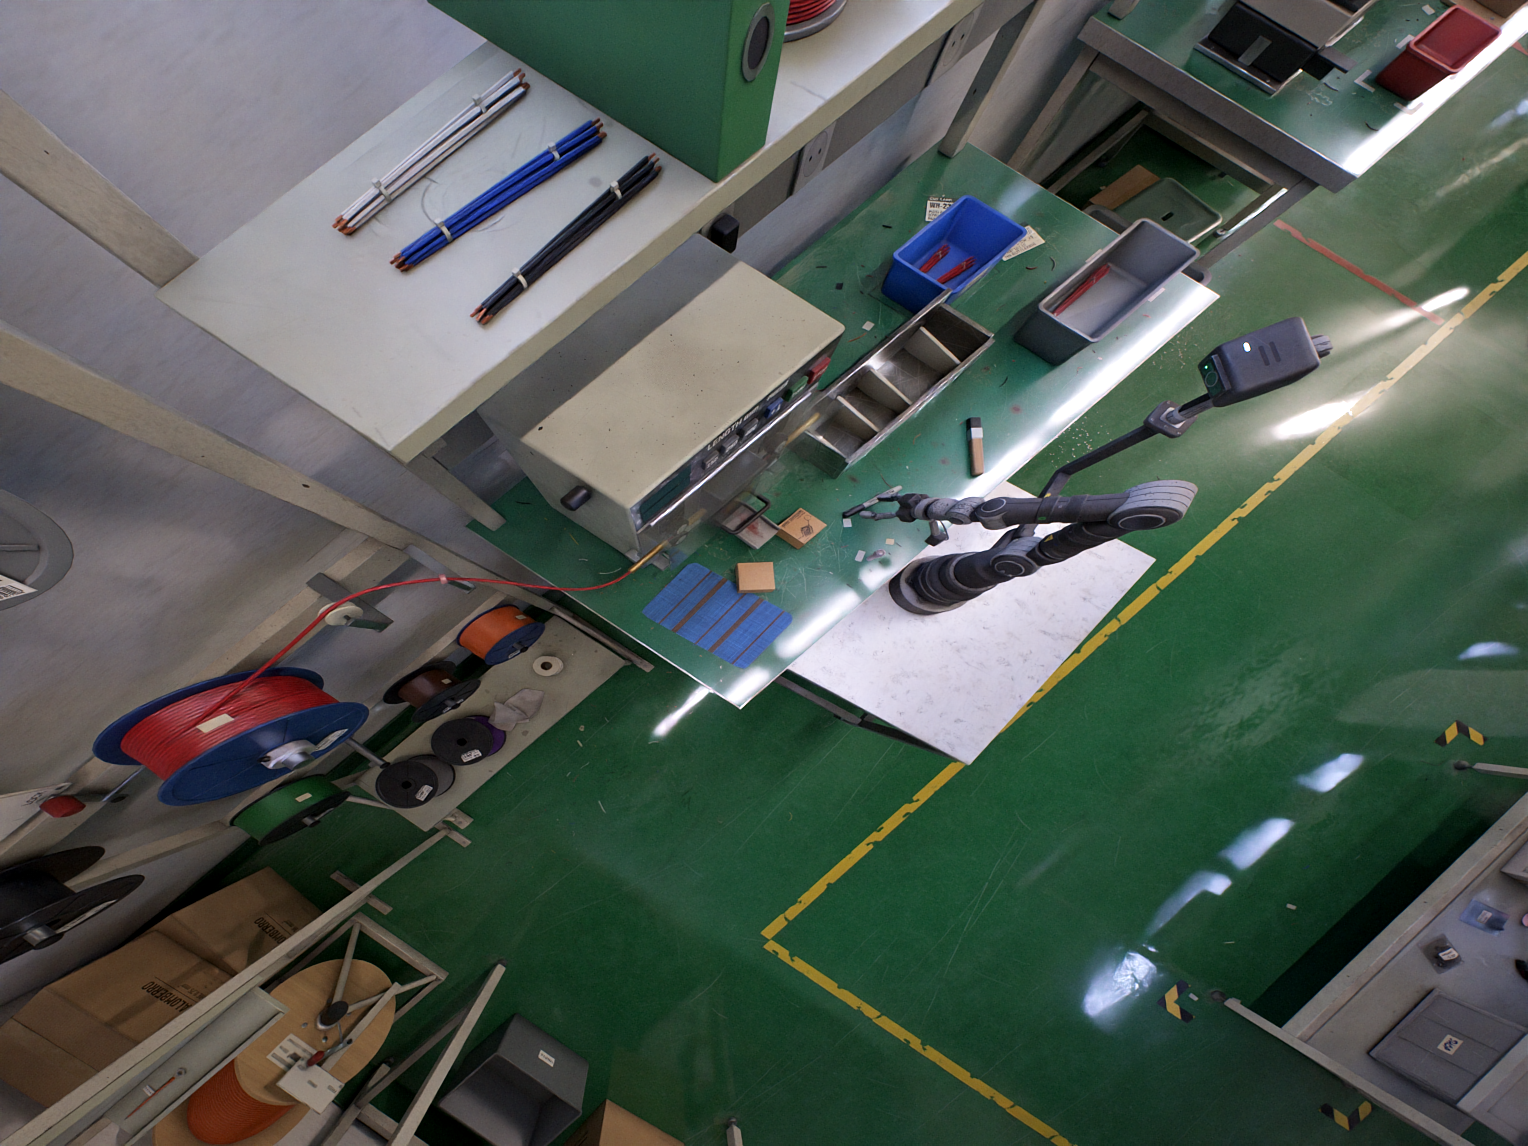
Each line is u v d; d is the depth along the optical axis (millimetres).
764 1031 1509
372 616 558
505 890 1528
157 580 502
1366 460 1629
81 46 234
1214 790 1562
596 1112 1475
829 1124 1494
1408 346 1654
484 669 1568
